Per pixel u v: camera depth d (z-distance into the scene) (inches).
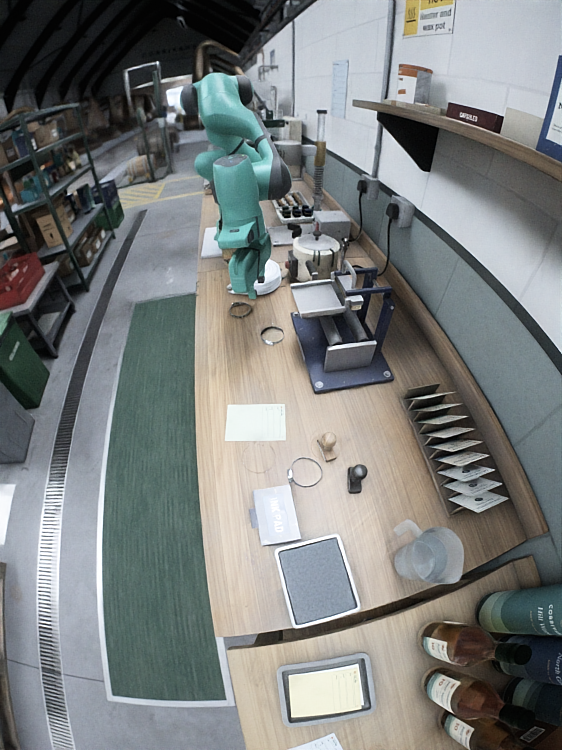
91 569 44.76
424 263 33.22
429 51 18.17
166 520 52.07
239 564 19.68
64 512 51.33
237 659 17.23
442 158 24.26
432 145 24.41
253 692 15.44
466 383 27.30
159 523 51.58
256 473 24.23
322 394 29.00
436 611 18.76
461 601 18.94
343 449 25.43
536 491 19.68
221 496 22.99
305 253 35.95
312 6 35.17
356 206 48.31
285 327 34.78
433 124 14.50
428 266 32.55
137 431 63.96
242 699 15.02
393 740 11.82
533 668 10.32
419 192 30.15
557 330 16.80
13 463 57.16
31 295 66.24
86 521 50.70
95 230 115.59
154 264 108.32
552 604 10.72
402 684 15.11
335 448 25.51
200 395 29.08
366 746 11.77
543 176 14.04
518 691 11.31
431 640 15.22
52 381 73.27
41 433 62.88
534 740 7.16
